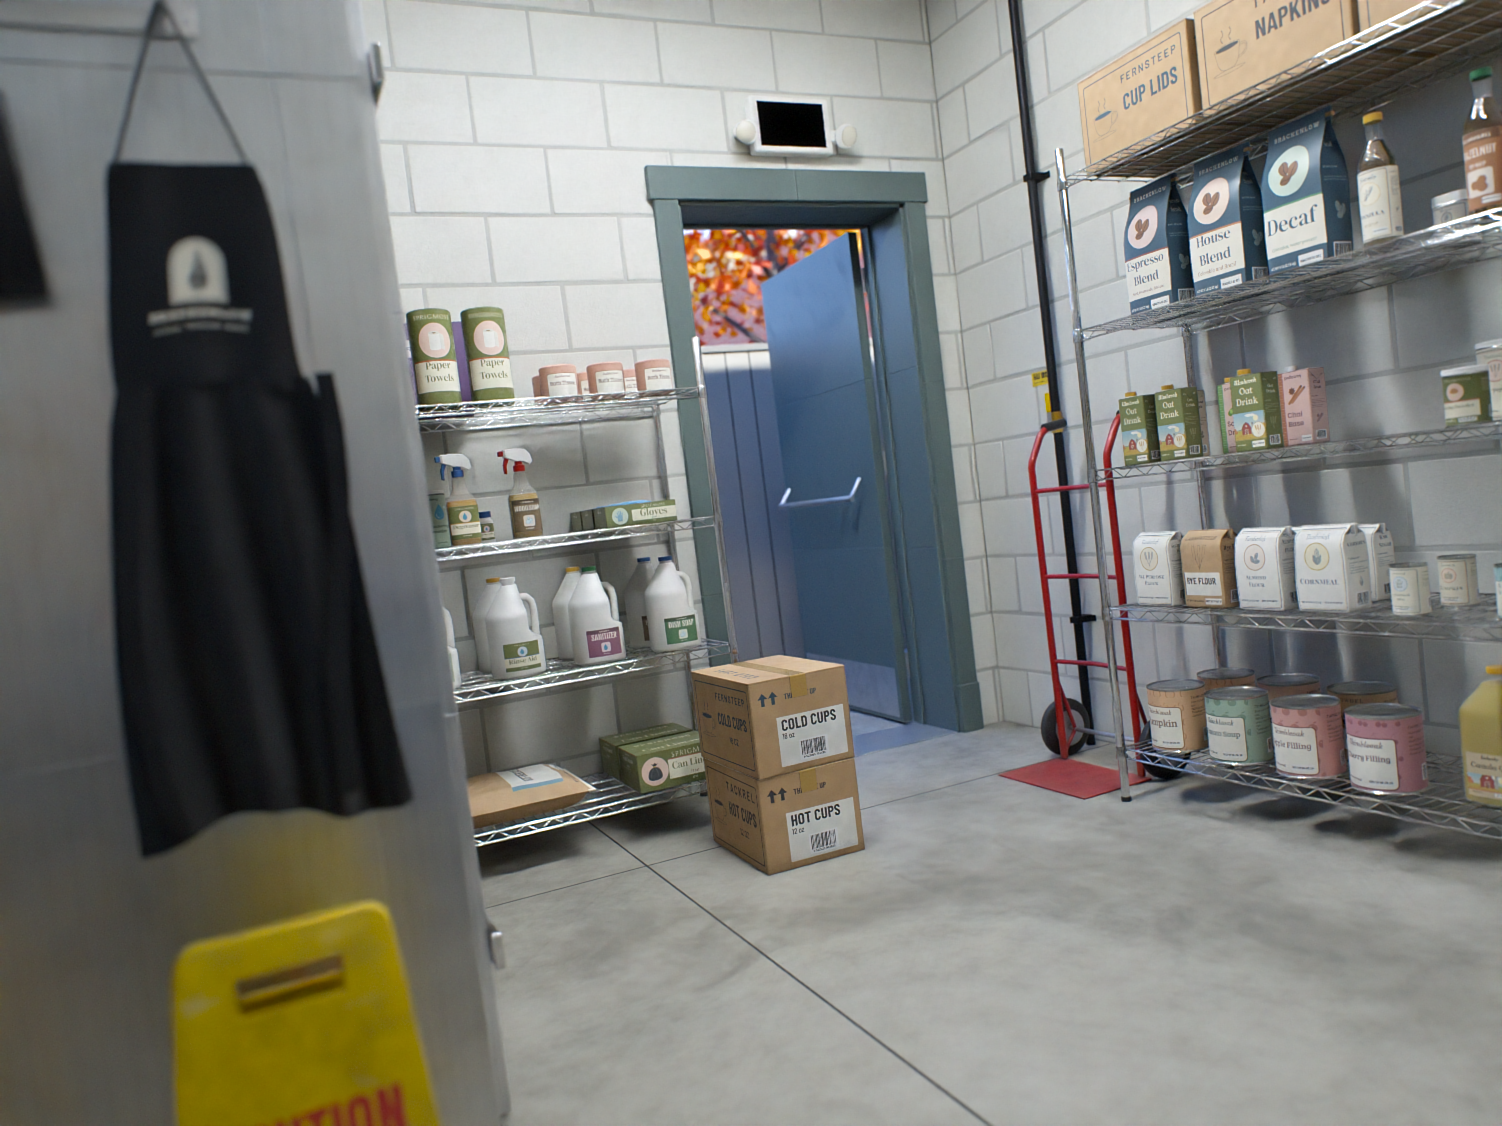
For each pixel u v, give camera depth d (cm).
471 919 139.9
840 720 295.9
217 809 125.6
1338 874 242.5
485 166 348.2
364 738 132.7
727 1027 205.3
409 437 175.3
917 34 418.3
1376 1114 155.4
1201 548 284.8
